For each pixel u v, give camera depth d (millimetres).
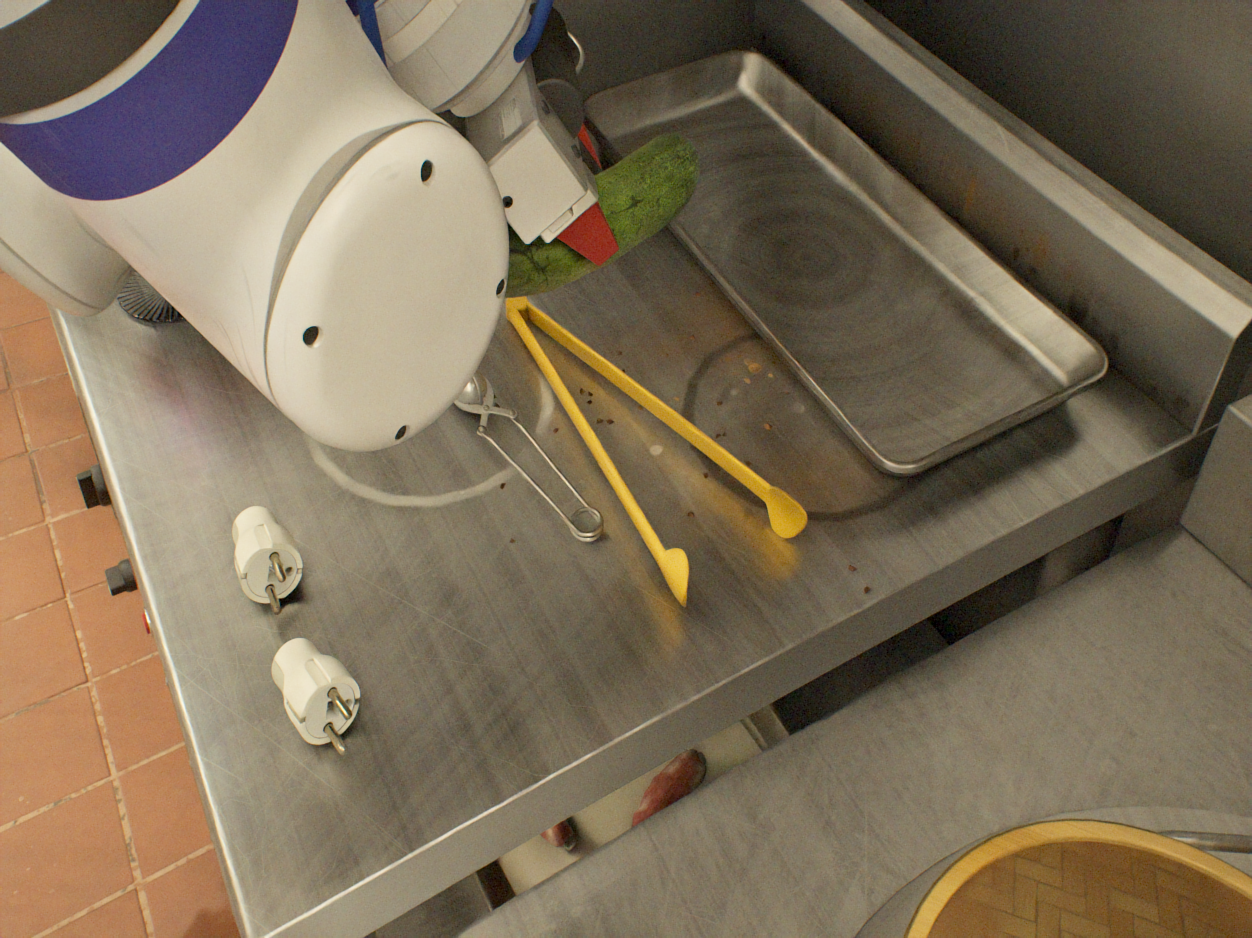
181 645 692
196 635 697
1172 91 894
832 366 869
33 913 1547
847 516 771
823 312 910
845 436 823
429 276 396
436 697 672
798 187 1021
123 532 758
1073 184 881
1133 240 844
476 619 708
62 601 1863
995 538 767
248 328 376
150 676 1776
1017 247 930
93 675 1777
